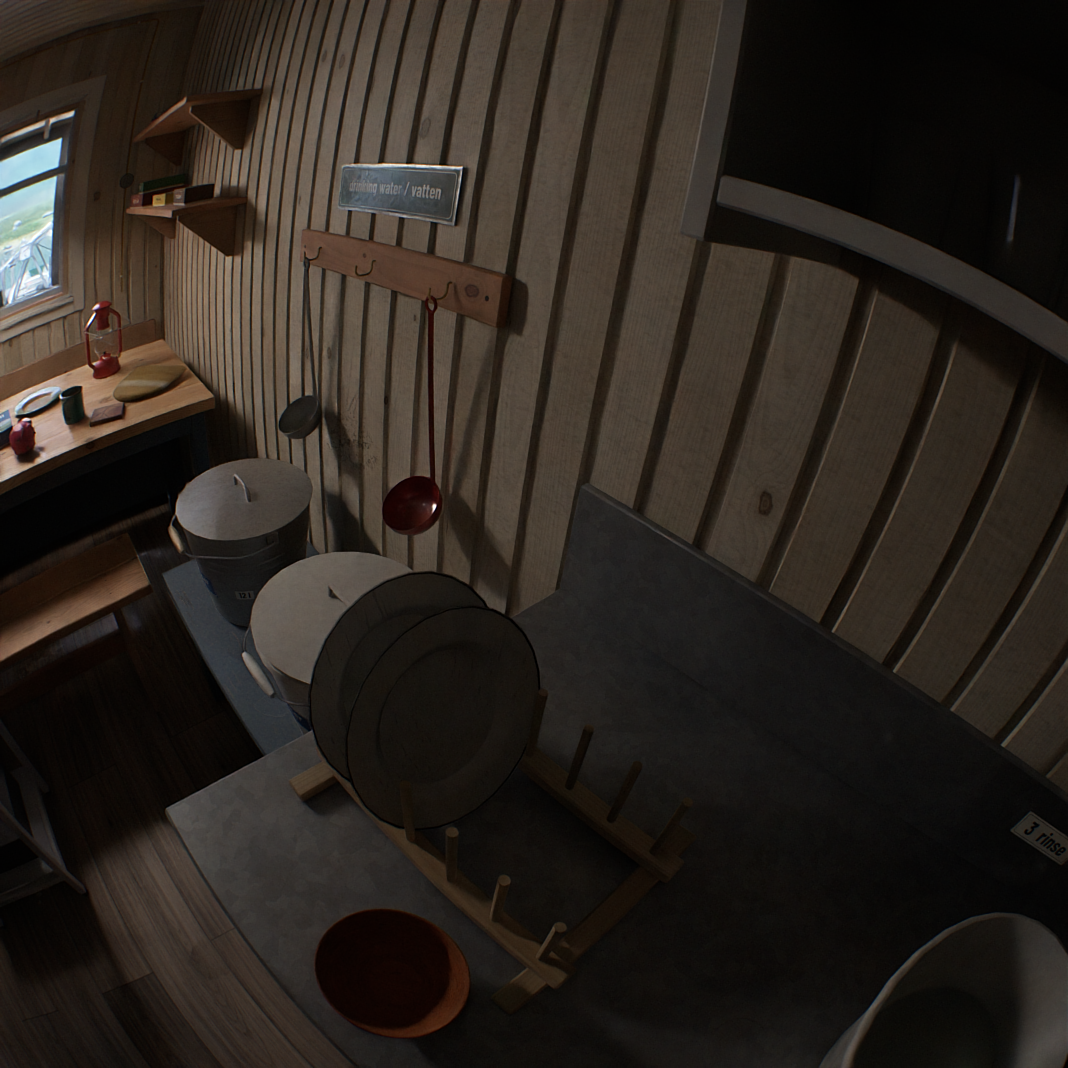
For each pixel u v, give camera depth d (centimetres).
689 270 55.1
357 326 98.1
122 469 193.7
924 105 30.4
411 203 77.4
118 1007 62.3
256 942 36.1
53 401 131.7
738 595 63.3
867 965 40.0
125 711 135.5
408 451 99.3
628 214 56.9
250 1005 80.8
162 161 160.4
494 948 41.5
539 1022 35.8
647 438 66.5
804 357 50.7
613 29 47.0
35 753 109.5
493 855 49.5
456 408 87.0
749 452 58.4
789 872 50.3
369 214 85.7
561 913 45.3
